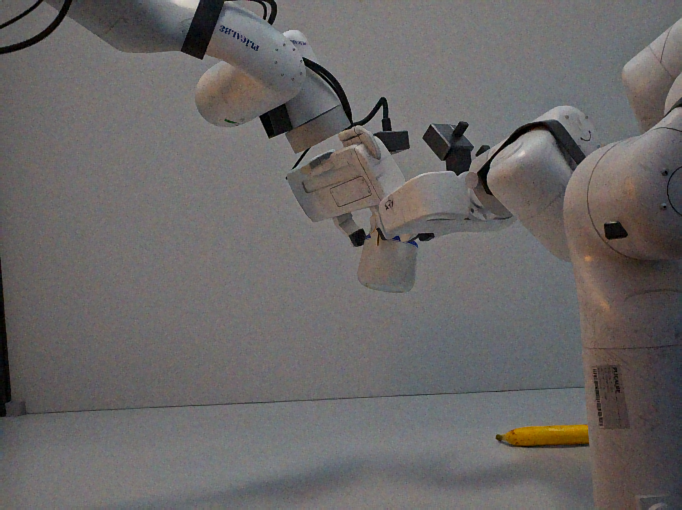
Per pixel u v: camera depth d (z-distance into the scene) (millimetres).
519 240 2191
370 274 1448
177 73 2347
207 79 1379
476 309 2212
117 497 1458
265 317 2312
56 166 2414
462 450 1601
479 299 2211
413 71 2233
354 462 1573
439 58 2221
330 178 1453
